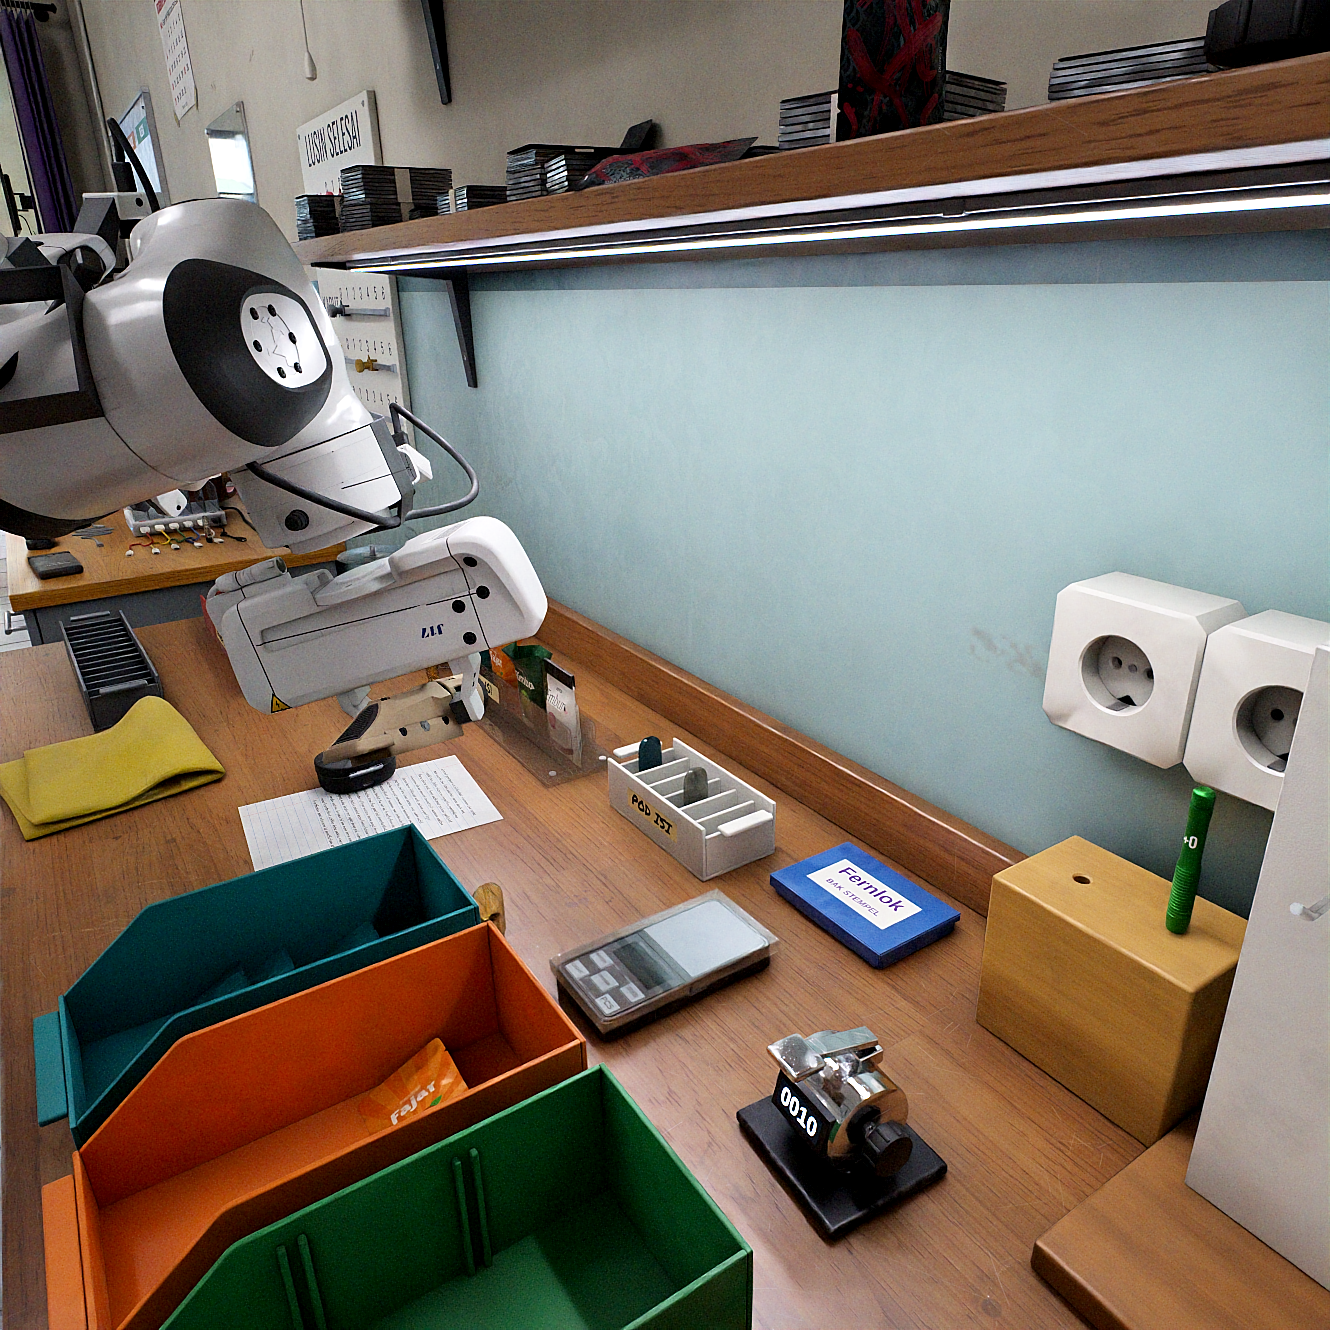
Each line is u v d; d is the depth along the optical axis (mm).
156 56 2360
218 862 697
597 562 994
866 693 691
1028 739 578
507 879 670
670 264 775
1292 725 423
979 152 294
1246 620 430
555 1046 452
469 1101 397
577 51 820
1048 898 478
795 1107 434
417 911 617
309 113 1462
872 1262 404
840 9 576
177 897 529
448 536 564
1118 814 537
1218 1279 378
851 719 711
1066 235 488
